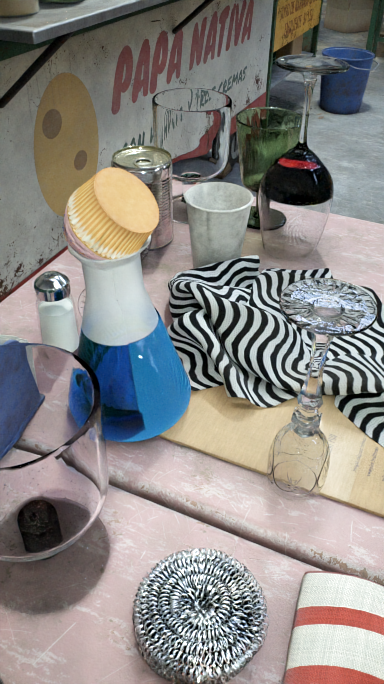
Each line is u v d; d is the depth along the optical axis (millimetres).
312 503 462
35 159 1365
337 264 743
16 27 939
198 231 670
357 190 2629
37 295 551
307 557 434
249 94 2533
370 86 3924
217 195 707
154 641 347
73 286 693
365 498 462
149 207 423
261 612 379
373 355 594
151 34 1675
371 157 2938
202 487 473
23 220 1388
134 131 1740
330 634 361
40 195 1420
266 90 2936
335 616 370
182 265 734
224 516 455
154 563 420
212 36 2041
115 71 1563
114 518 449
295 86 3882
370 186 2666
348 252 767
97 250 414
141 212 415
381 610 374
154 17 1664
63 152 1455
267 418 528
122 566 418
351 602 377
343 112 3440
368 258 756
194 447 501
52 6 1087
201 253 689
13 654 369
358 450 501
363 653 348
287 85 3896
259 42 2471
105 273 430
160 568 400
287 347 568
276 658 370
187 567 380
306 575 407
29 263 1455
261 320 562
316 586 394
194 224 669
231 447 501
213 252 681
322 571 404
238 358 562
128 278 440
